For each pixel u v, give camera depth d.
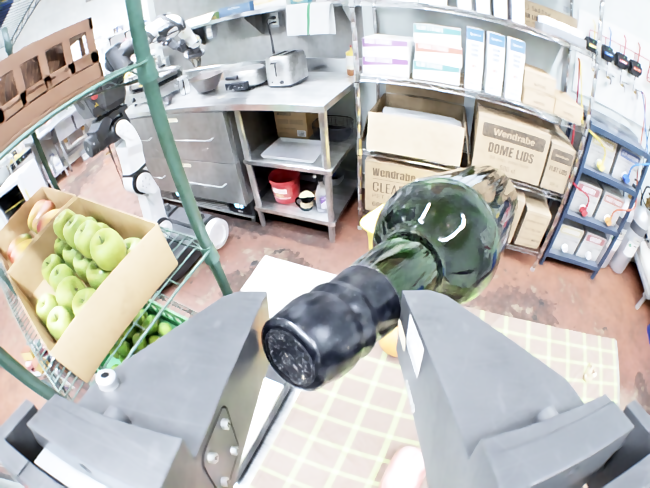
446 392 0.056
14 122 0.196
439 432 0.055
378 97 1.770
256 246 1.997
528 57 1.168
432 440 0.058
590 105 0.833
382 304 0.101
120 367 0.063
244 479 0.365
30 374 0.242
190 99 1.701
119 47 0.924
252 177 1.853
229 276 1.832
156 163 2.062
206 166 1.864
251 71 1.577
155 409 0.051
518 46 0.891
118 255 0.474
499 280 1.606
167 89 1.877
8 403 1.046
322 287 0.101
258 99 1.458
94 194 2.877
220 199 2.031
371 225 1.441
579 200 1.269
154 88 0.368
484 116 1.212
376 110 1.610
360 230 2.018
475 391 0.054
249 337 0.083
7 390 1.120
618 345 1.065
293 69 1.517
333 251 1.906
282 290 0.637
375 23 1.425
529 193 1.506
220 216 2.264
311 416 0.443
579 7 0.726
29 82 0.204
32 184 1.951
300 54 1.539
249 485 0.357
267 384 0.440
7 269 0.491
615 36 0.679
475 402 0.051
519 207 1.416
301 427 0.430
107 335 0.426
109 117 1.190
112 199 2.709
